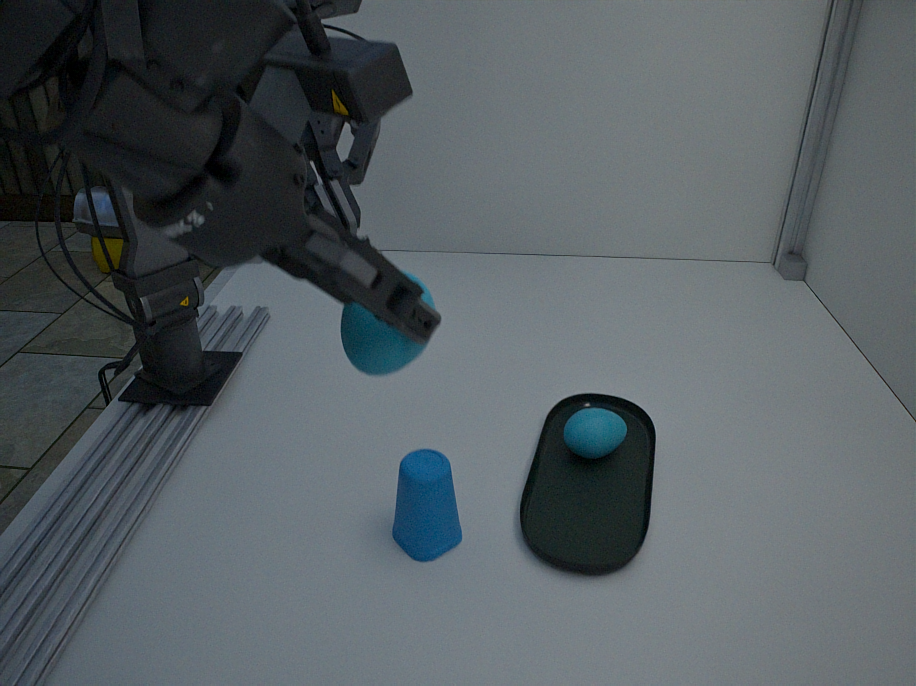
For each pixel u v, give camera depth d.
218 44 0.272
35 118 3.429
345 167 0.485
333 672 0.598
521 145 1.269
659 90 1.202
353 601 0.663
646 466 0.826
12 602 0.654
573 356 1.047
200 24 0.265
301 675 0.595
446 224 1.356
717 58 1.169
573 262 1.343
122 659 0.605
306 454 0.851
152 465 0.801
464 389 0.972
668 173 1.274
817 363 1.030
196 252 0.334
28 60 0.260
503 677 0.594
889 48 0.991
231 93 0.326
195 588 0.674
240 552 0.715
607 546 0.719
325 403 0.943
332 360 1.037
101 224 2.953
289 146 0.339
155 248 0.857
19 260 3.261
